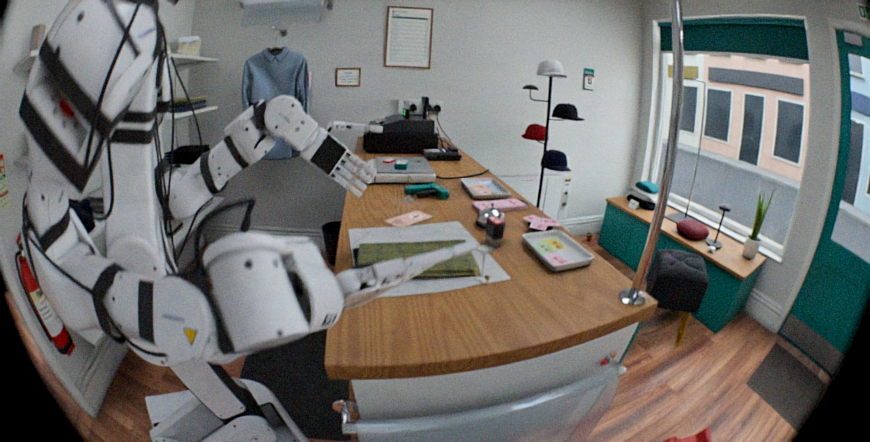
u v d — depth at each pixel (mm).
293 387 1077
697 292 1182
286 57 1914
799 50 901
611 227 2535
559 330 464
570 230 2836
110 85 156
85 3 110
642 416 837
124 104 188
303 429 848
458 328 482
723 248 1486
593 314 496
